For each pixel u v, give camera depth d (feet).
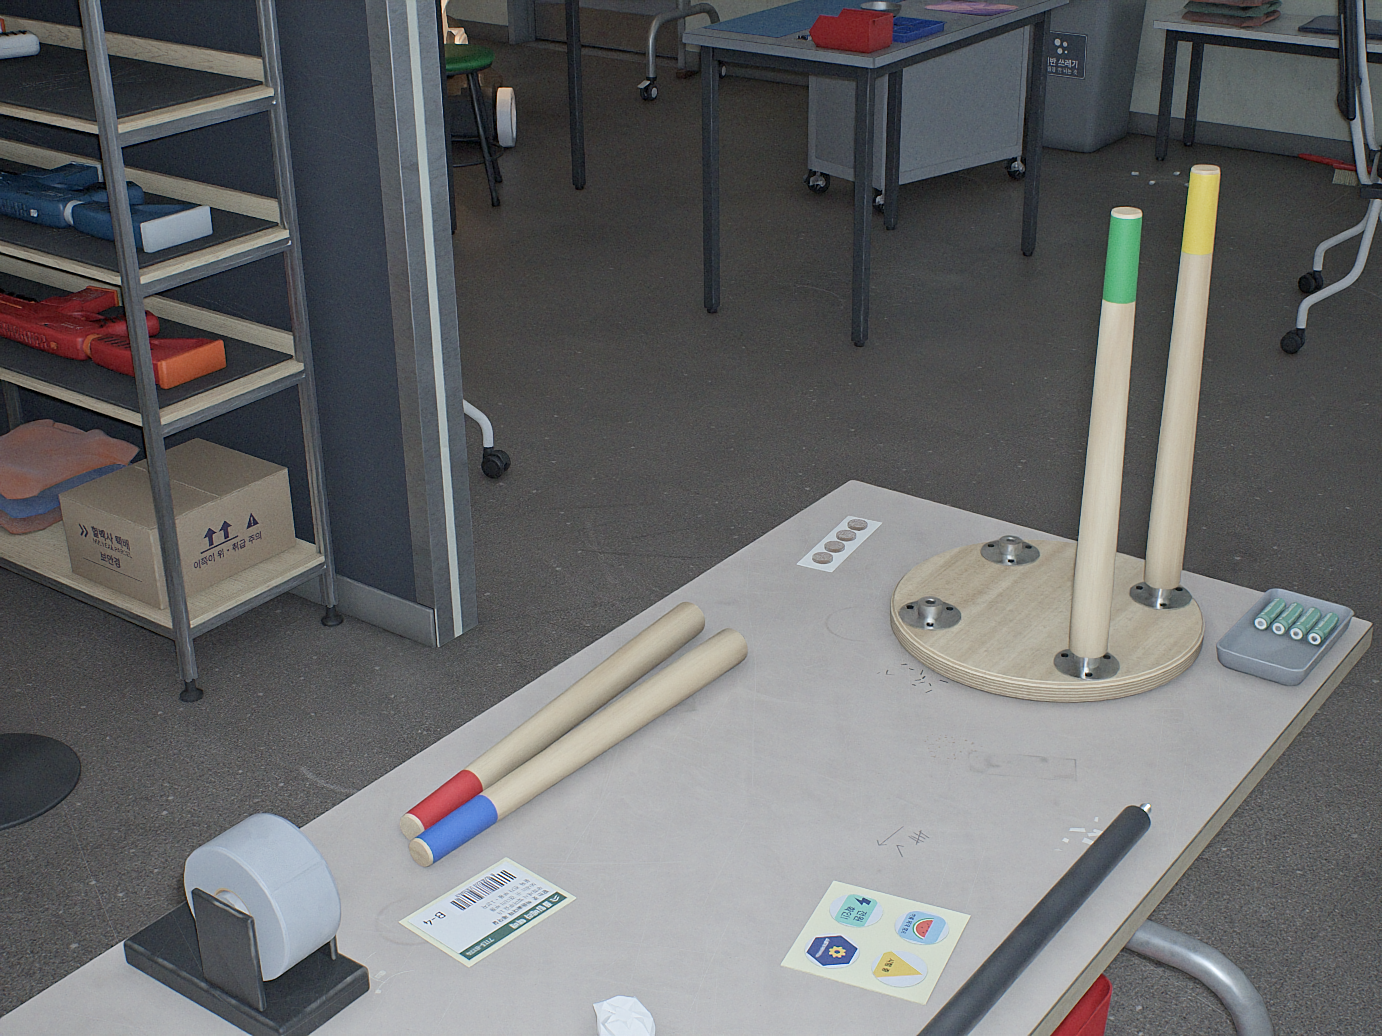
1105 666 5.572
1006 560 6.215
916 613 5.883
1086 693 5.511
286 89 9.813
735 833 4.953
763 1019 4.287
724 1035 4.240
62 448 11.493
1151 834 4.929
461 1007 4.336
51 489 11.326
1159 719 5.448
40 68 10.020
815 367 14.726
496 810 4.959
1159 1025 7.747
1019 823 4.981
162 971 4.388
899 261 17.181
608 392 14.287
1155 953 6.691
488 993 4.380
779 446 13.304
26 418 12.463
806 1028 4.258
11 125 11.388
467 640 10.781
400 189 9.561
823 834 4.945
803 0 16.125
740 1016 4.298
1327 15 19.712
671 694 5.466
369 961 4.490
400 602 10.725
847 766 5.240
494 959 4.492
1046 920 4.485
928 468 12.926
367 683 10.350
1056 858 4.837
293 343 10.291
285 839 4.196
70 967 8.161
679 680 5.500
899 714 5.489
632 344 15.248
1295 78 20.146
